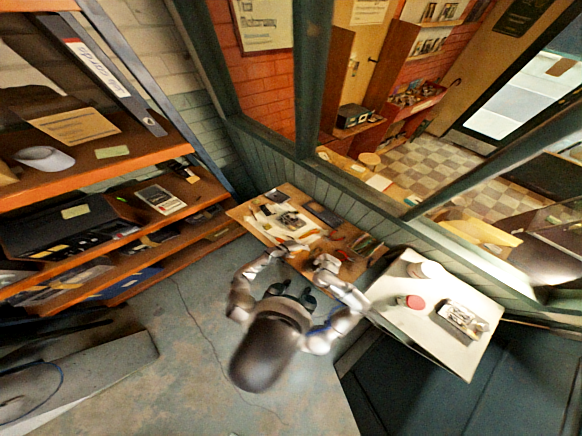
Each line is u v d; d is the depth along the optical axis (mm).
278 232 851
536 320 604
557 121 255
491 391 542
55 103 532
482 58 2109
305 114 575
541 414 438
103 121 583
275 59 931
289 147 826
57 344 1160
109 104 688
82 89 620
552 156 2111
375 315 833
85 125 562
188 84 789
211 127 1005
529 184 2454
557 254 1460
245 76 904
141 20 581
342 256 817
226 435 1022
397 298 608
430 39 1584
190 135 622
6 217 766
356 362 1095
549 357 525
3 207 471
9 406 609
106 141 602
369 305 420
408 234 708
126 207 841
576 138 3535
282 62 962
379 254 841
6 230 647
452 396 605
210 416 1055
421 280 665
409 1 1138
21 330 895
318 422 1086
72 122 539
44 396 683
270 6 746
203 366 1172
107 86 471
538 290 562
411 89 1980
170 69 714
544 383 483
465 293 655
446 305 601
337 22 959
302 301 853
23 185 482
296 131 648
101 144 593
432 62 1948
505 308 680
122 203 847
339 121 1449
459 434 509
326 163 791
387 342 1087
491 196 2355
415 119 2438
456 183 418
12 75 520
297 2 343
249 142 997
